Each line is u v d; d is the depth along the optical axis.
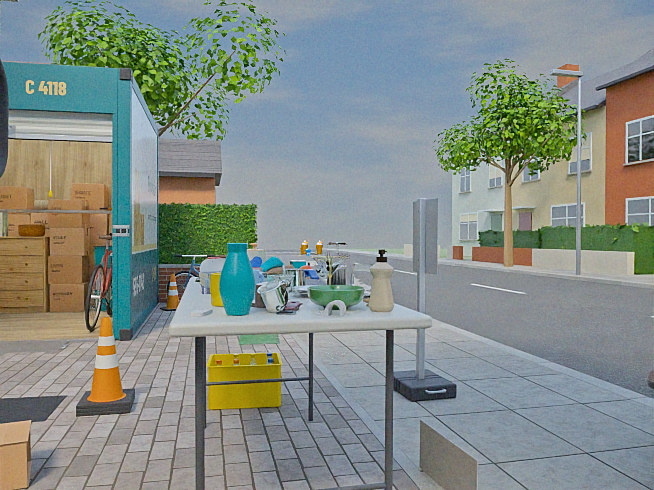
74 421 2.666
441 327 5.555
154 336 4.973
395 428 2.603
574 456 2.263
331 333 5.180
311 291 1.498
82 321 5.676
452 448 1.906
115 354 2.884
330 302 1.383
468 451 2.320
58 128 4.669
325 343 4.698
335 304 1.379
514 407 2.926
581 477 2.060
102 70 4.681
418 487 1.980
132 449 2.322
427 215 3.190
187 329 1.258
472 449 2.342
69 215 6.372
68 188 7.138
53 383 3.354
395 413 2.824
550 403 2.993
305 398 3.089
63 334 4.913
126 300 4.759
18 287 6.227
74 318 5.878
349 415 2.792
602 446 2.366
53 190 7.096
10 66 4.513
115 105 4.711
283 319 1.329
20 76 4.532
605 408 2.905
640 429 2.581
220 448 2.342
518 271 15.632
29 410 2.813
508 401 3.034
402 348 4.497
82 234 6.414
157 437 2.465
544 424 2.654
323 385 3.356
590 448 2.344
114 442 2.394
